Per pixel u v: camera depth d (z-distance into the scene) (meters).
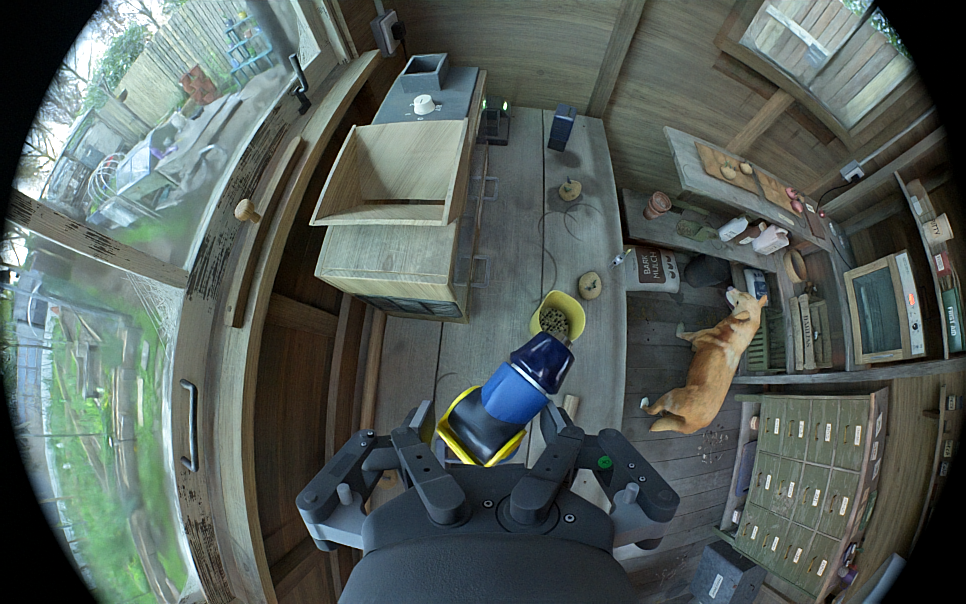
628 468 0.084
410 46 0.520
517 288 0.545
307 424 0.439
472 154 0.331
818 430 0.572
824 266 0.813
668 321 1.374
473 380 0.505
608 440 0.107
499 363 0.512
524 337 0.523
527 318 0.531
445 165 0.301
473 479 0.087
